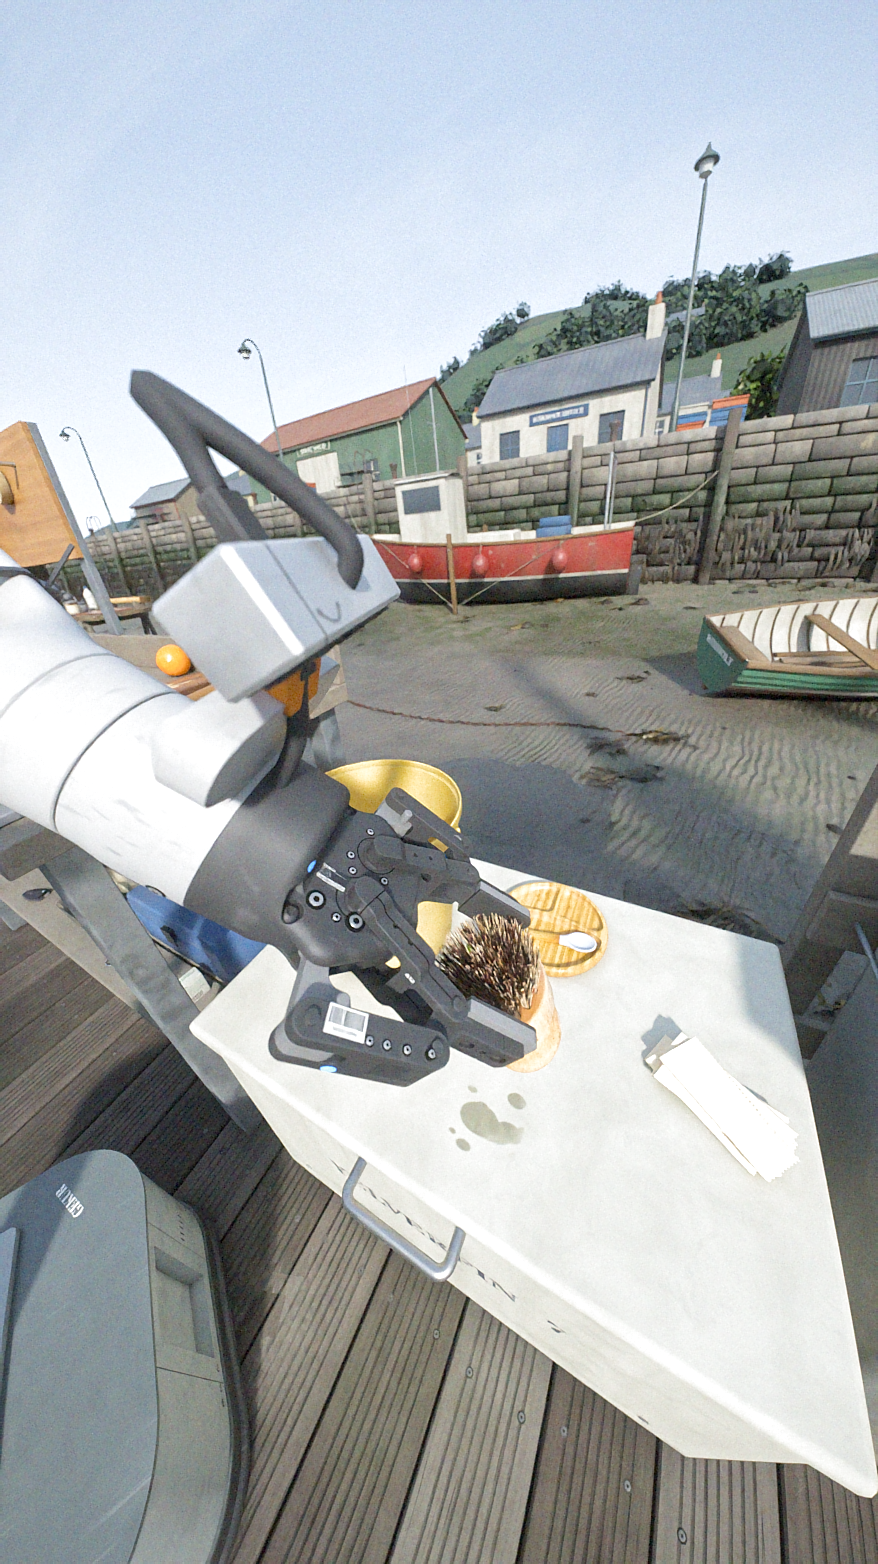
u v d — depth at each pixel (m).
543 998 0.199
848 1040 0.565
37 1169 0.832
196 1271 0.623
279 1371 0.597
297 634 0.083
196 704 0.109
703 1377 0.291
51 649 0.139
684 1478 0.496
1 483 1.033
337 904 0.161
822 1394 0.278
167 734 0.101
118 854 0.137
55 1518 0.358
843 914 0.589
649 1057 0.479
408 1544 0.472
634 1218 0.369
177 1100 0.937
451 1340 0.615
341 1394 0.576
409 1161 0.419
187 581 0.078
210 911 0.147
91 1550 0.343
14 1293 0.492
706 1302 0.322
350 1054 0.129
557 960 0.602
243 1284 0.679
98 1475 0.379
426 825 0.228
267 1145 0.849
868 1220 0.458
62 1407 0.416
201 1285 0.626
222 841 0.138
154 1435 0.400
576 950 0.614
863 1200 0.473
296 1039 0.123
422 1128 0.443
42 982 1.234
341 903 0.162
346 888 0.169
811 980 0.681
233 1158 0.833
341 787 0.175
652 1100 0.448
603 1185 0.391
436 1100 0.465
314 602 0.094
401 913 0.176
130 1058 1.023
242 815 0.141
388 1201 0.552
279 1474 0.520
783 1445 0.267
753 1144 0.389
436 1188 0.399
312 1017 0.125
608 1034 0.513
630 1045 0.500
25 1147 0.867
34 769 0.129
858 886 0.578
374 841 0.184
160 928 0.907
